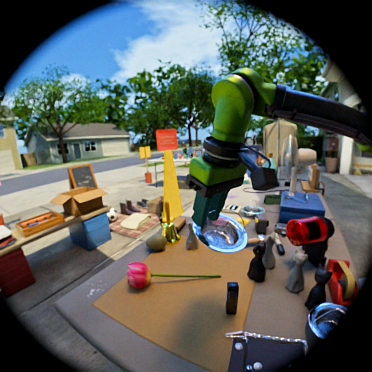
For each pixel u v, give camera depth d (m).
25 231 1.452
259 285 0.465
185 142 8.233
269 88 0.207
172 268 0.563
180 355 0.308
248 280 0.487
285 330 0.330
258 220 0.711
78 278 1.558
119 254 1.911
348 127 0.186
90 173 3.738
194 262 0.584
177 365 0.289
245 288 0.460
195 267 0.560
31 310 1.167
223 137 0.248
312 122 0.208
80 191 2.191
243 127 0.239
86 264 1.757
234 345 0.312
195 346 0.323
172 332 0.357
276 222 0.812
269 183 0.205
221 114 0.237
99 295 0.466
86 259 1.841
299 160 0.986
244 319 0.372
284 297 0.415
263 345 0.297
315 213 0.692
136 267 0.478
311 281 0.450
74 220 1.799
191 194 3.928
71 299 0.450
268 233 0.725
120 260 0.619
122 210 2.993
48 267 1.708
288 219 0.757
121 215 2.989
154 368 0.284
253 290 0.451
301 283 0.420
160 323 0.379
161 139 2.224
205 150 0.273
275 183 0.208
